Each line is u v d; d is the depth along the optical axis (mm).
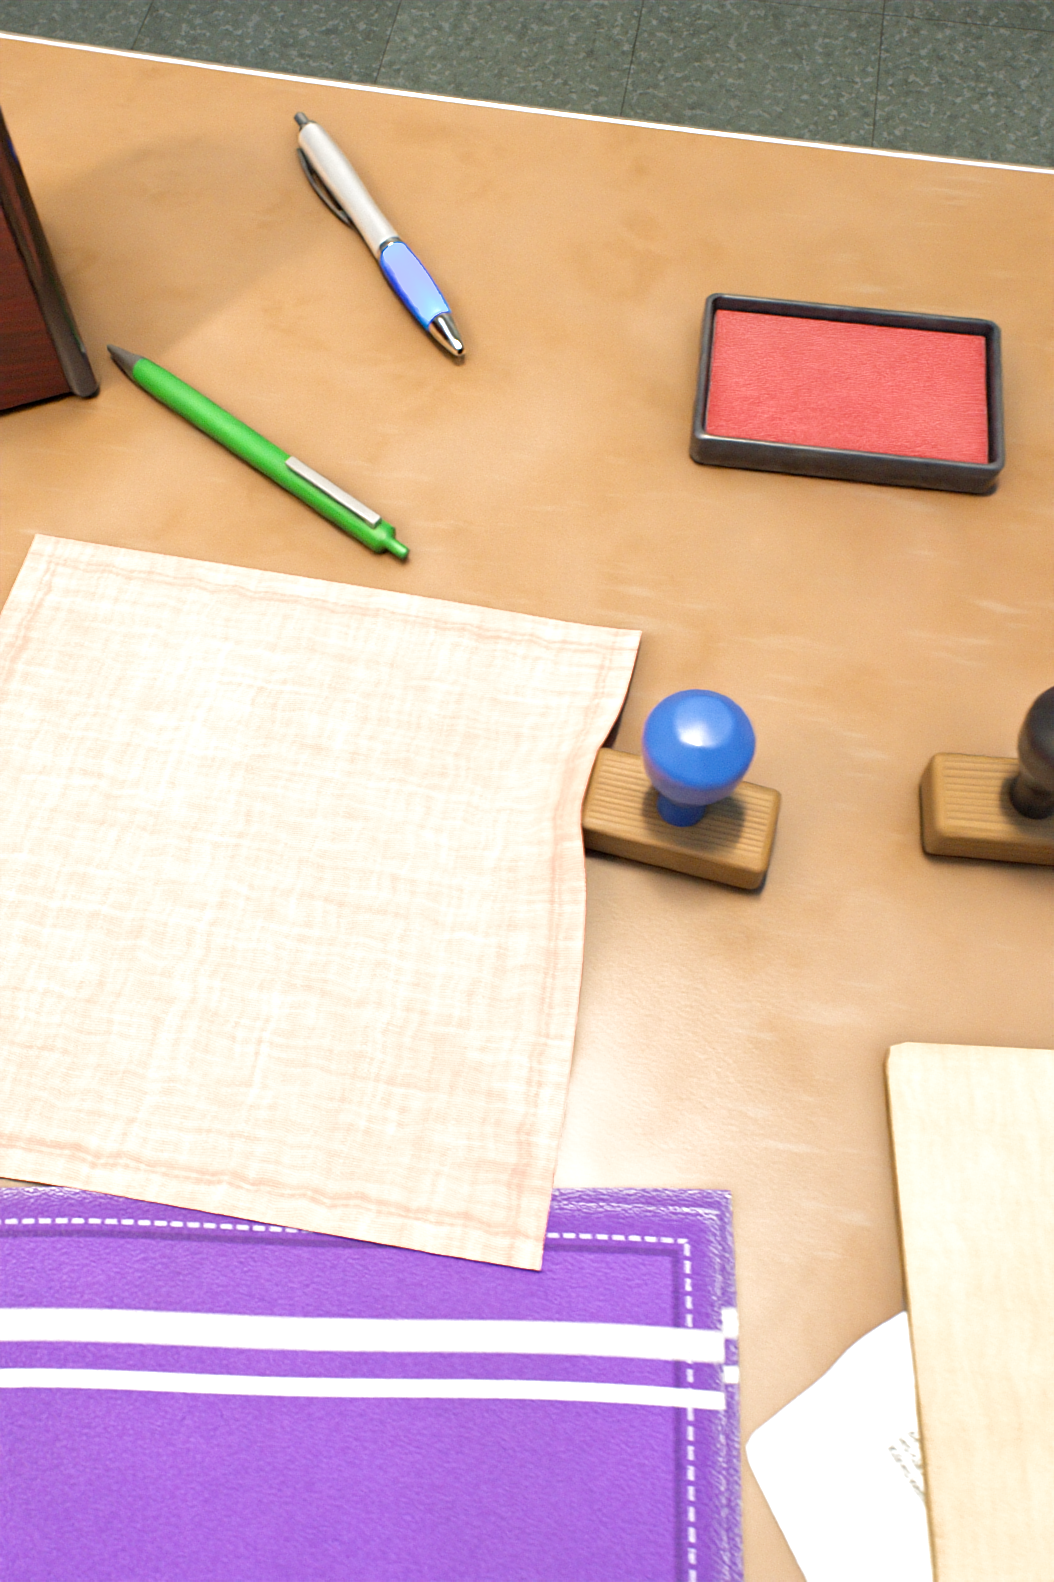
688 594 453
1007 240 533
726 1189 365
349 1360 341
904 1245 354
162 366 495
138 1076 374
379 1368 340
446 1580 320
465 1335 344
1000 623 451
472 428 485
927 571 460
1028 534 468
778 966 394
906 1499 330
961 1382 338
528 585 454
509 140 554
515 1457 332
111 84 563
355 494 470
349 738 424
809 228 534
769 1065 380
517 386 494
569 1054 378
